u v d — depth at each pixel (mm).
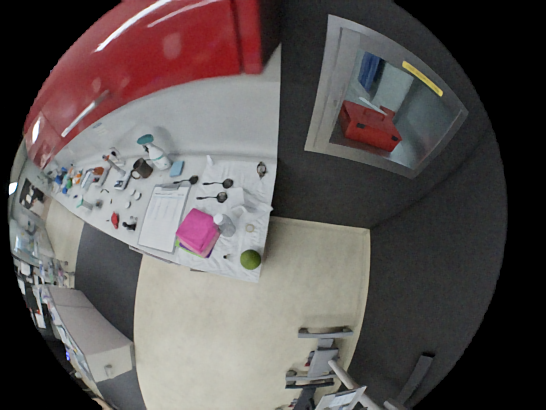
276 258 1401
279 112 482
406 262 721
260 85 385
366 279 1192
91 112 131
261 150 679
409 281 634
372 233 1271
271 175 671
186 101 456
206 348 1076
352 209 1038
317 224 1452
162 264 1416
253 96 428
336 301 1200
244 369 977
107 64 62
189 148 724
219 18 55
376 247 1159
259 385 880
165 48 78
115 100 128
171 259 555
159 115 514
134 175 745
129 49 59
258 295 1282
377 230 1191
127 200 680
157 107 471
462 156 222
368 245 1305
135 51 67
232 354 1053
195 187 673
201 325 1177
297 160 707
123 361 690
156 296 1282
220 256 553
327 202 1023
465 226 246
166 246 572
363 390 265
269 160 704
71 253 1459
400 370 266
